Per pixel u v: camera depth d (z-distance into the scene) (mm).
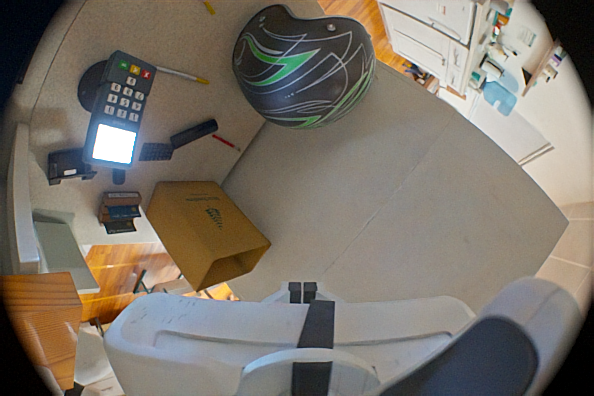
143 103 339
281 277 763
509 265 512
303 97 443
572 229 2040
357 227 683
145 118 473
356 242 682
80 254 415
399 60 2739
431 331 115
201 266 547
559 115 1546
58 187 392
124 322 103
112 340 86
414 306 140
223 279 658
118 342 86
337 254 701
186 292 2346
